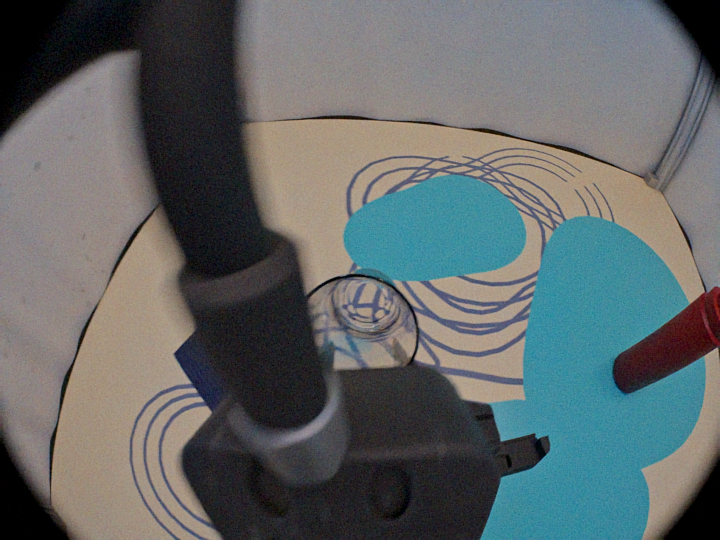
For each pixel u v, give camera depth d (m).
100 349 0.301
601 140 0.439
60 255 0.262
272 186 0.452
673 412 0.190
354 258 0.360
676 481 0.129
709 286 0.264
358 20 0.386
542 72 0.376
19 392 0.160
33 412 0.178
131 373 0.283
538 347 0.279
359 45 0.430
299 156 0.494
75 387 0.263
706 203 0.272
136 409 0.256
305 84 0.514
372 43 0.417
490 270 0.338
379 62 0.446
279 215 0.412
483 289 0.325
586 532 0.146
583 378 0.250
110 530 0.148
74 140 0.252
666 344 0.163
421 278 0.339
